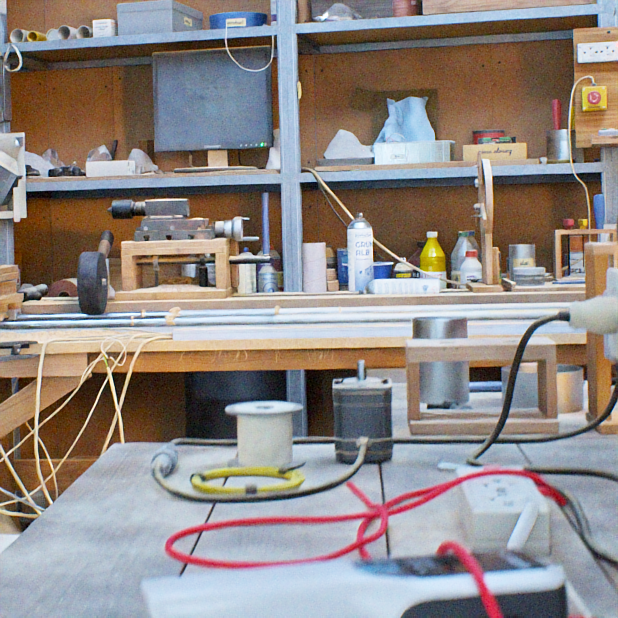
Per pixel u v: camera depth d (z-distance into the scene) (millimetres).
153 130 4725
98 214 4790
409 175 4064
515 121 4385
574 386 1627
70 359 3267
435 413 1553
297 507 1103
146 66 4726
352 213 4540
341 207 4550
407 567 700
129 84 4745
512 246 3774
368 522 1025
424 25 4057
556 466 1209
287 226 4172
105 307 3628
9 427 3319
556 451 1323
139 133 4740
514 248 3769
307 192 4580
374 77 4507
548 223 4365
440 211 4459
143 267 4721
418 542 978
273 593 666
